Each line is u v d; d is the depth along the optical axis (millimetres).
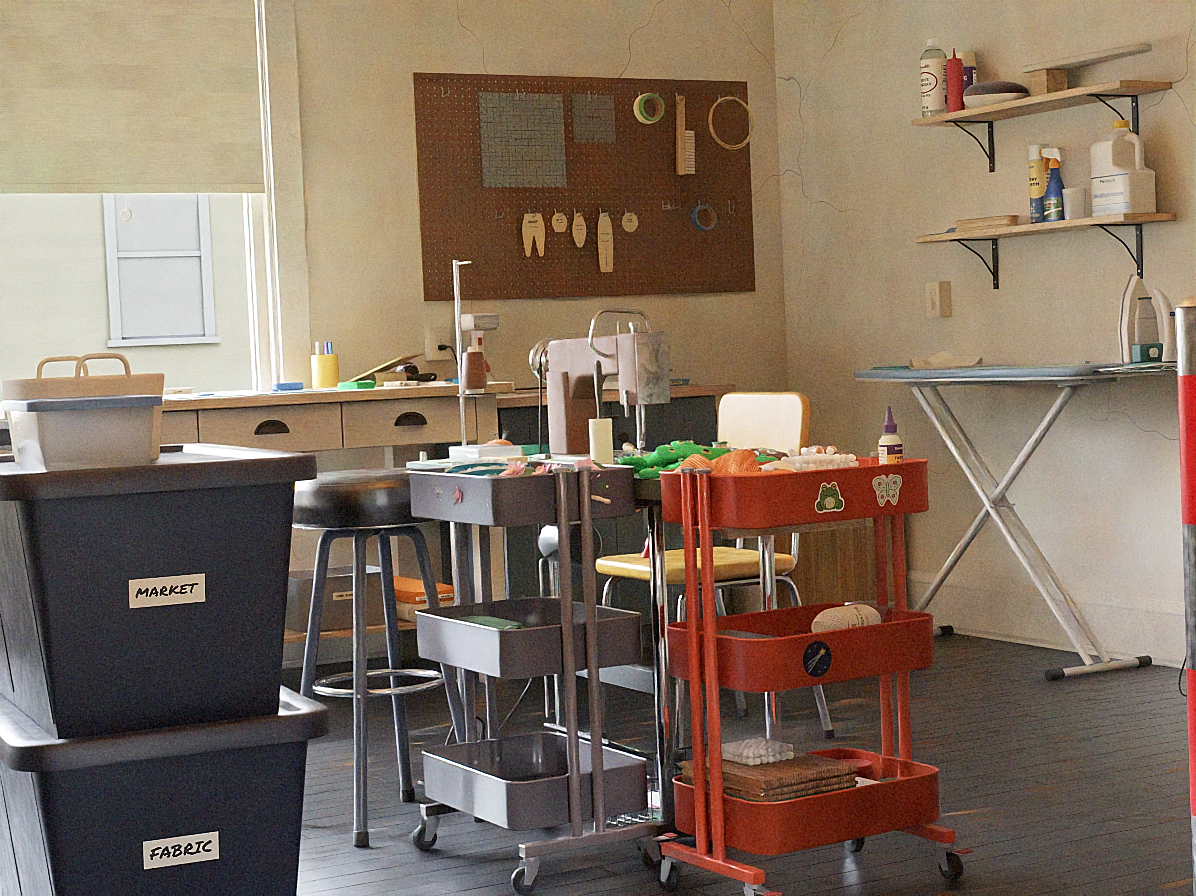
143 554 3225
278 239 6637
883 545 3840
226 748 3240
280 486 3304
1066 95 5934
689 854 3662
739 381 7516
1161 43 5868
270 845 3331
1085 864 3806
